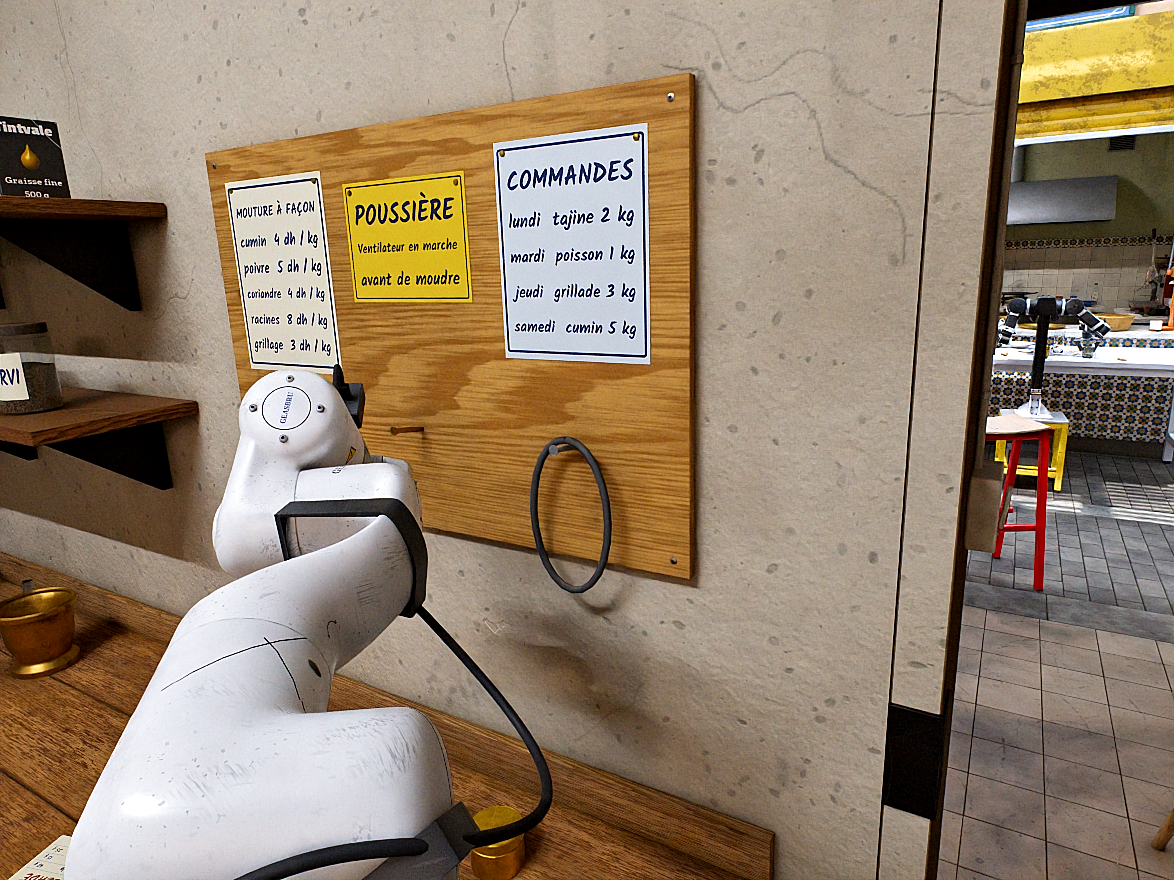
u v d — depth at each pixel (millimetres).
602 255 779
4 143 1064
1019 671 2769
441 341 920
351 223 951
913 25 607
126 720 1203
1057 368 4795
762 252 711
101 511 1500
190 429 1272
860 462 708
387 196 910
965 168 611
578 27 754
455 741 1070
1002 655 2883
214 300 1159
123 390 1354
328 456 548
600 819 959
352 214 947
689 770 893
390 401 989
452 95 850
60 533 1618
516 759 1014
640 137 729
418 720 320
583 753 975
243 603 375
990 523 754
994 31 581
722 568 809
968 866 1908
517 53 796
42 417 1138
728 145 704
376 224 930
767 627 797
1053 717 2494
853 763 781
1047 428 3276
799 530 754
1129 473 5064
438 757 314
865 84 634
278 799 276
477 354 895
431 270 901
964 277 629
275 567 406
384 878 270
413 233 902
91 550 1561
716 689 848
